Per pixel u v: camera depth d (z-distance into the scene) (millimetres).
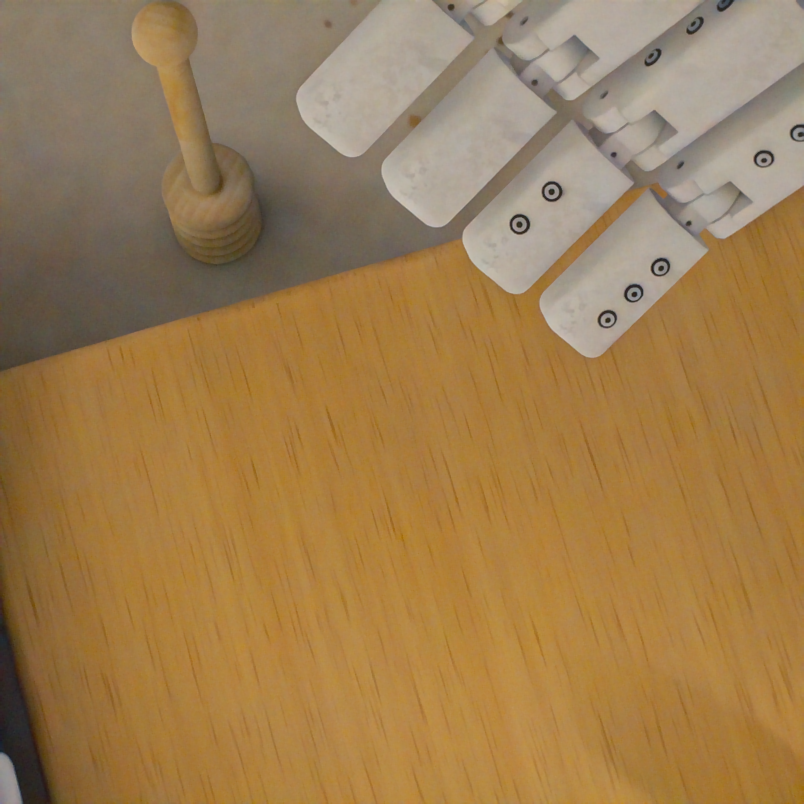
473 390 444
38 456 442
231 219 471
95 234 497
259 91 506
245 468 440
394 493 438
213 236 476
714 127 369
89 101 506
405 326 448
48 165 502
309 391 444
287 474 440
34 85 507
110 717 427
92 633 432
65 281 494
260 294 492
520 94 352
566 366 445
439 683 428
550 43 347
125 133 504
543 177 363
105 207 499
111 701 428
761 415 441
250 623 432
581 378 444
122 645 431
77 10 512
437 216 361
